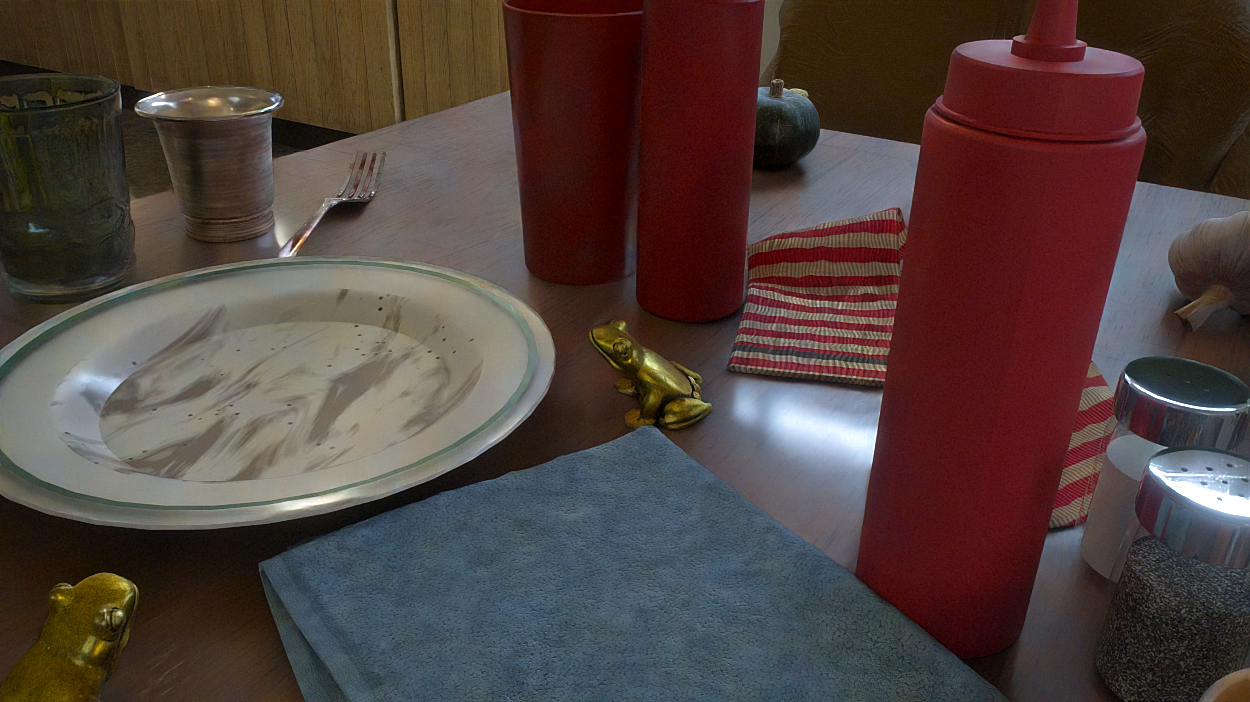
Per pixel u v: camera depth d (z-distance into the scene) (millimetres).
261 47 3328
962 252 259
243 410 422
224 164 580
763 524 347
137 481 355
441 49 2985
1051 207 246
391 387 442
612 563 334
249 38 3340
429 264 523
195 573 339
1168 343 507
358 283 510
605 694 284
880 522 308
